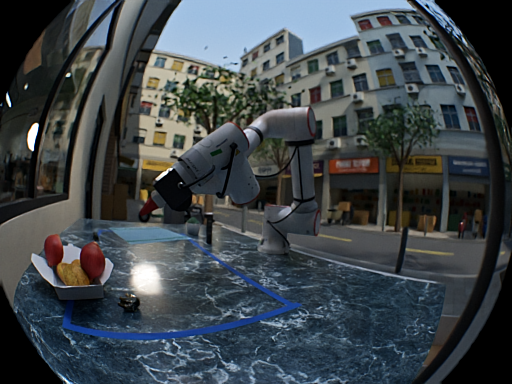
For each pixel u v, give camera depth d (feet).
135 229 3.521
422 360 0.345
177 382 0.498
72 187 3.570
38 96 5.091
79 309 0.716
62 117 7.634
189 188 1.287
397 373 0.381
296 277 2.029
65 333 0.394
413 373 0.283
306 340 0.929
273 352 0.827
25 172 5.674
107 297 1.033
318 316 1.211
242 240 3.799
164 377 0.505
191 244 3.089
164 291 1.405
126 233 3.066
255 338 0.961
